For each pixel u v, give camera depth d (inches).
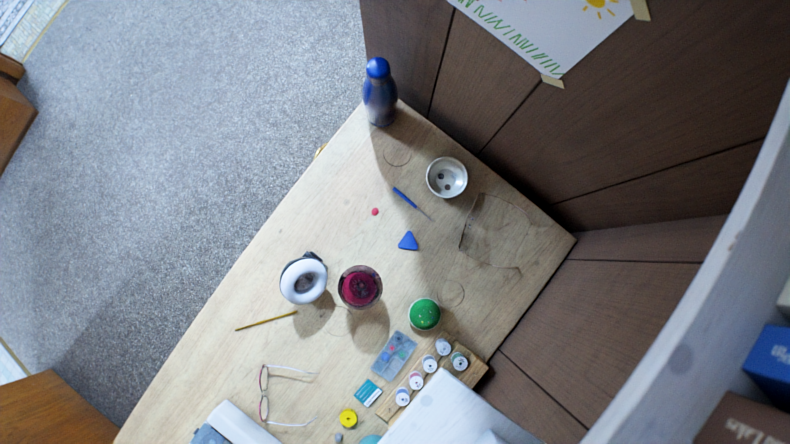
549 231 37.26
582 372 22.58
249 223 66.53
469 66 26.16
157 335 65.89
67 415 58.22
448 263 37.18
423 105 38.50
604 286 27.15
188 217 66.60
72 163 67.05
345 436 36.63
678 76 14.34
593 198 30.18
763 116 12.36
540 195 37.87
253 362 36.90
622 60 16.05
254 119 67.15
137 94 67.45
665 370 6.45
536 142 29.15
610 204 28.89
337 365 36.88
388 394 36.77
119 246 66.46
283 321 37.04
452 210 37.35
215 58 67.60
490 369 35.36
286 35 67.69
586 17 15.31
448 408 18.09
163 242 66.46
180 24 67.91
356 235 37.30
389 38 30.25
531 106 25.24
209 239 66.46
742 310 6.48
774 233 6.53
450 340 36.47
